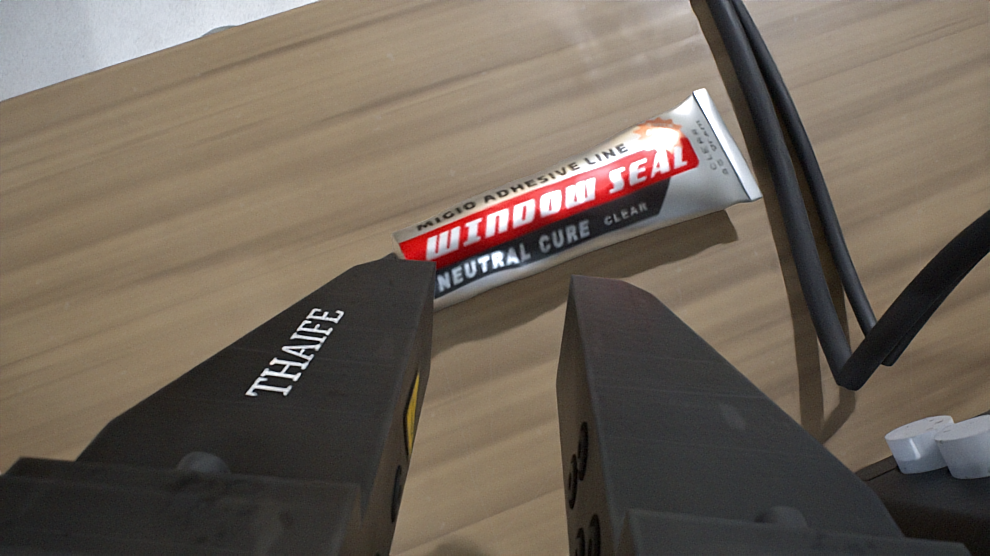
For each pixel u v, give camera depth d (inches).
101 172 7.71
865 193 8.10
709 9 8.41
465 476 7.22
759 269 7.84
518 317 7.59
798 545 2.60
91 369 7.26
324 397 3.63
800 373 7.62
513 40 8.29
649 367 4.19
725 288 7.78
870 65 8.46
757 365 7.61
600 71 8.26
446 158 7.93
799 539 2.62
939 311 7.84
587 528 3.54
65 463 2.67
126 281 7.47
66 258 7.49
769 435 3.67
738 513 3.10
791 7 8.57
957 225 8.07
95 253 7.51
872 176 8.15
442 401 7.37
